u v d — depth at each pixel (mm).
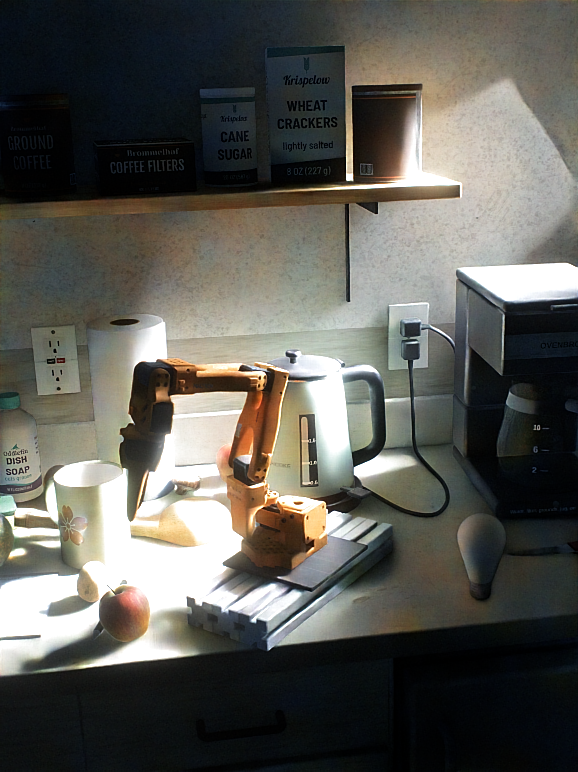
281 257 1657
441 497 1556
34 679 1120
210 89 1430
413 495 1567
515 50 1620
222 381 1171
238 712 1197
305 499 1266
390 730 1262
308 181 1509
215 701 1188
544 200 1700
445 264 1705
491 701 1216
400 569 1330
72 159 1435
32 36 1501
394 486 1604
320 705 1213
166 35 1530
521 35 1614
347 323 1707
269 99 1471
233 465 1262
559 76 1643
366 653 1179
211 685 1181
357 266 1681
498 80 1629
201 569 1347
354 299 1697
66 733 1169
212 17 1533
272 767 1228
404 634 1179
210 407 1712
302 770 1236
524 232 1710
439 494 1568
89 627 1209
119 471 1393
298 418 1461
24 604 1258
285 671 1191
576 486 1496
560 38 1625
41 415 1669
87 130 1551
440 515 1492
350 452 1527
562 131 1670
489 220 1695
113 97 1544
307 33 1561
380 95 1411
